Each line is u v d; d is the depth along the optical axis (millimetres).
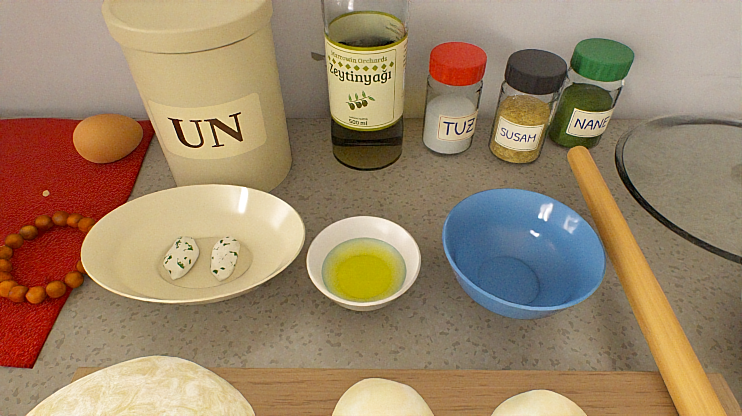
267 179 386
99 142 392
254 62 320
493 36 436
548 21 425
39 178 407
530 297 313
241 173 366
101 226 326
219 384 216
